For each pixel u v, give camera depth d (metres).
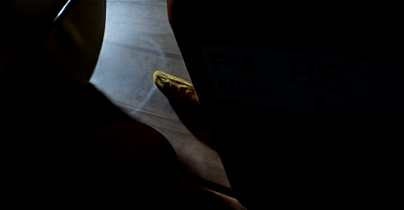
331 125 0.126
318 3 0.100
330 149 0.133
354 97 0.112
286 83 0.118
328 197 0.156
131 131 0.158
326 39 0.102
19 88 0.177
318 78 0.112
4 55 0.233
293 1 0.102
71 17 0.188
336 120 0.123
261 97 0.127
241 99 0.132
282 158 0.146
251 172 0.162
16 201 0.259
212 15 0.112
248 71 0.120
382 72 0.102
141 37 0.319
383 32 0.096
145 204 0.141
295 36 0.105
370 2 0.095
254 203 0.185
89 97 0.296
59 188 0.149
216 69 0.125
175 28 0.122
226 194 0.231
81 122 0.284
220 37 0.115
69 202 0.144
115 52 0.317
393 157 0.124
